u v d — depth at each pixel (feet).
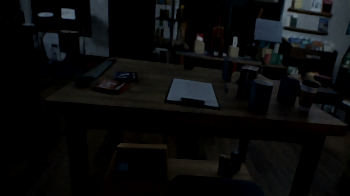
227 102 2.589
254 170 5.982
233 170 4.672
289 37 16.398
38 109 7.536
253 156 6.651
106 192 2.959
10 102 6.414
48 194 4.307
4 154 5.227
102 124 2.260
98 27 15.837
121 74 2.976
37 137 6.064
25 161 5.098
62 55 14.101
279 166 6.330
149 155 4.014
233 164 4.613
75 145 2.267
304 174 2.720
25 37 6.627
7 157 5.144
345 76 16.174
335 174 6.332
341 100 9.226
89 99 2.108
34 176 4.700
